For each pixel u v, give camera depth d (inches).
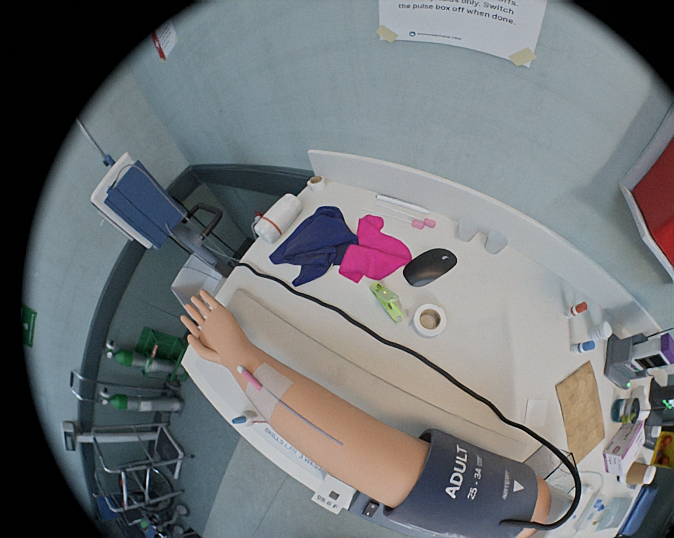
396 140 12.17
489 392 11.56
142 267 27.27
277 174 20.84
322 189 18.21
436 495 4.92
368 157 14.76
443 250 14.43
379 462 5.91
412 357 12.58
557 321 12.86
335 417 6.96
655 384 8.84
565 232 11.03
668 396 6.04
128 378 27.12
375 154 14.19
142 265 27.11
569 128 5.22
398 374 12.26
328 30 4.44
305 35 4.73
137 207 7.58
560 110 4.70
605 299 11.93
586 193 7.61
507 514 4.18
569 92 3.45
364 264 14.27
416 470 5.78
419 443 7.02
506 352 12.36
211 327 10.06
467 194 13.15
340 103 10.40
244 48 4.89
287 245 15.43
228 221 47.82
